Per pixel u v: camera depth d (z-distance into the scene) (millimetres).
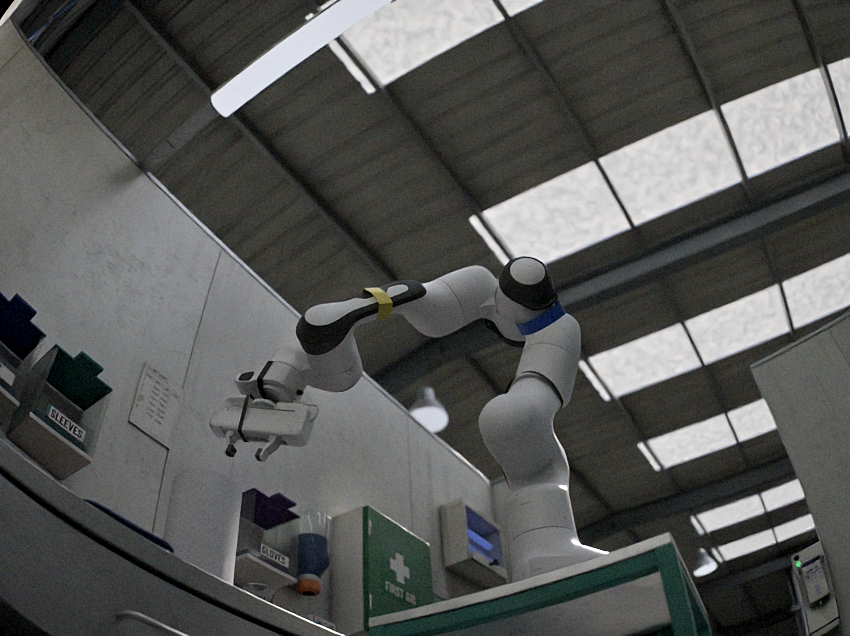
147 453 1562
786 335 8356
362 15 1695
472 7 5435
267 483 1934
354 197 6986
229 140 6415
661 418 9767
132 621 649
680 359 8805
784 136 6164
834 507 2286
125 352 1648
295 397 1210
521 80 5952
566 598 767
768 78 5658
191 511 963
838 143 6086
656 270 6904
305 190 6746
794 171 6440
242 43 5680
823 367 2709
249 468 1894
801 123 6014
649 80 5841
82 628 570
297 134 6415
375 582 1904
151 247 1930
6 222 1387
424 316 1278
